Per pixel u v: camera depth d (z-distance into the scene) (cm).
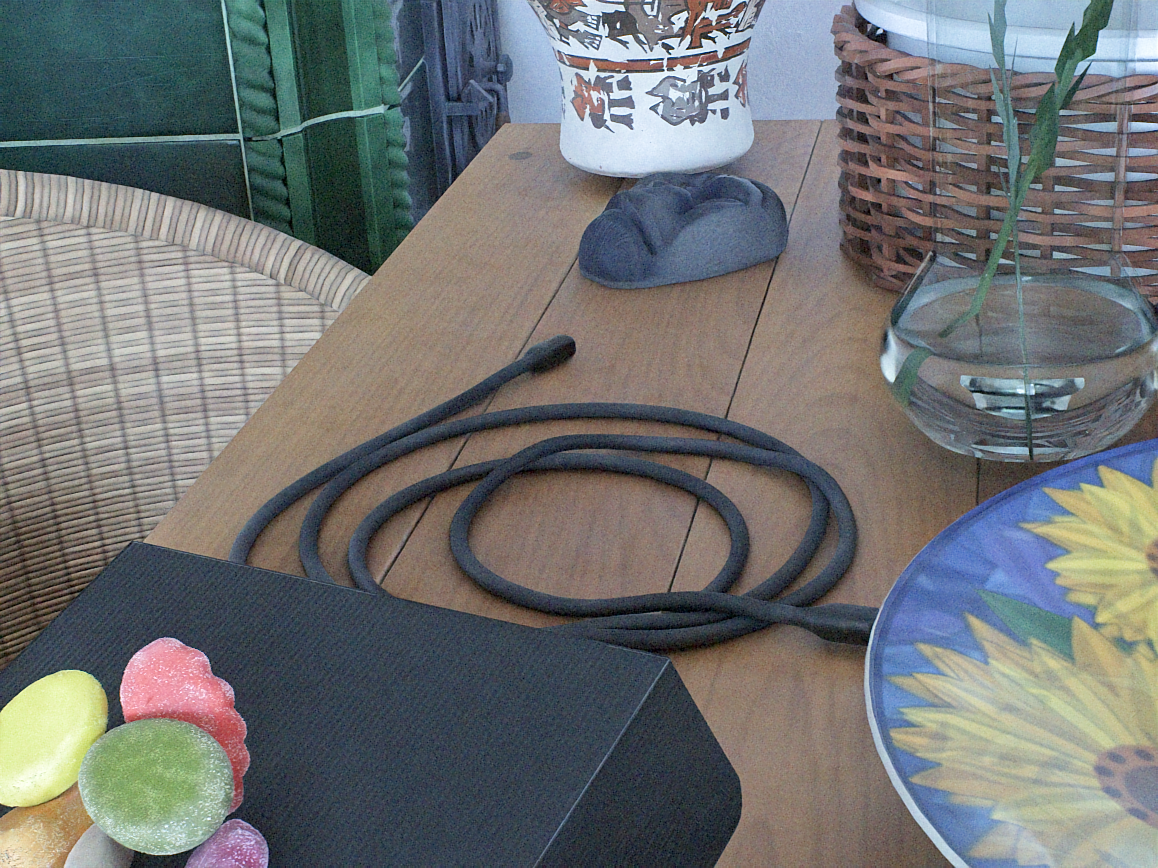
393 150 184.7
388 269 104.0
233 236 121.4
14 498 121.8
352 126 182.0
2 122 178.4
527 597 68.7
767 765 59.2
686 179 104.1
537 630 44.2
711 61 110.6
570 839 39.4
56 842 38.8
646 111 111.1
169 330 123.1
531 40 247.3
